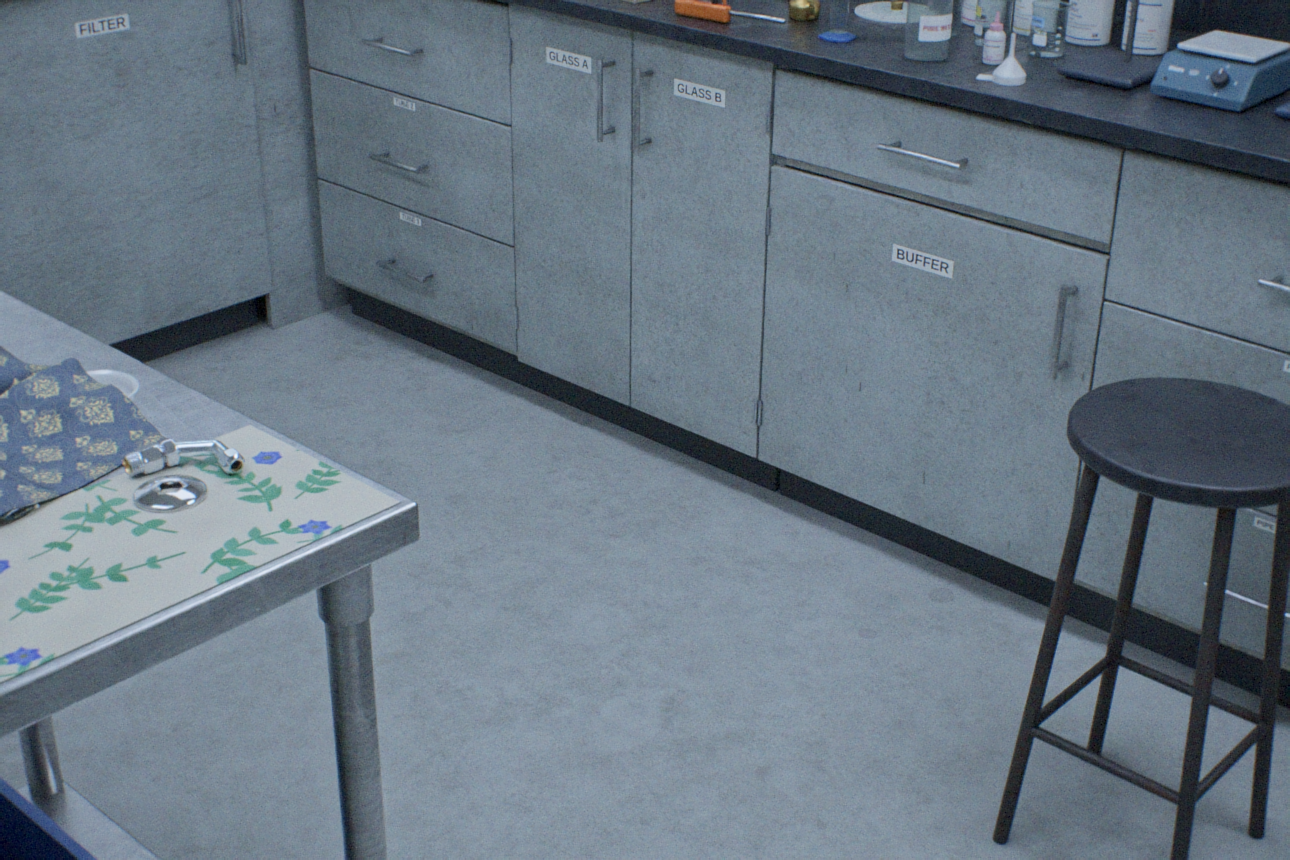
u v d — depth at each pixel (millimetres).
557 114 3320
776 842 2415
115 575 1357
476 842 2407
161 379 1692
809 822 2455
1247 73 2521
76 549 1392
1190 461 2071
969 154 2708
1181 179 2476
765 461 3238
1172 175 2483
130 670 1296
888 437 3011
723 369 3236
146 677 2758
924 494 2997
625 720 2670
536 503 3295
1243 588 2623
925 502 3001
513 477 3390
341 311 4147
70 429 1569
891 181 2829
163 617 1307
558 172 3372
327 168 3892
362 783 1581
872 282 2924
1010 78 2653
